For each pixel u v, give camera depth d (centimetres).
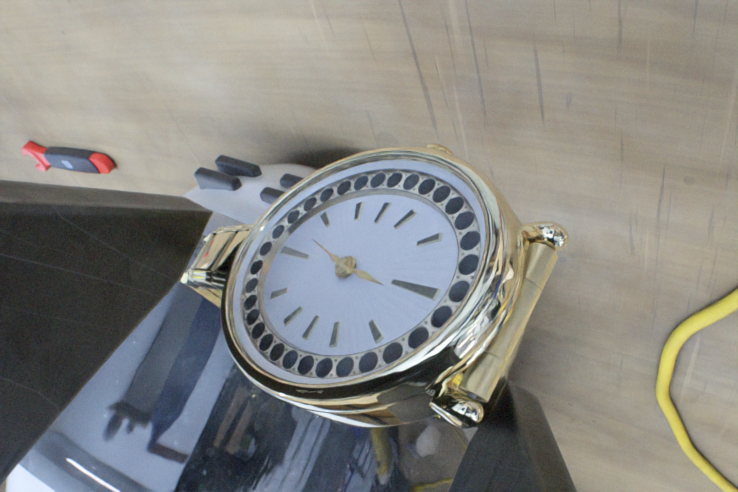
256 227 5.9
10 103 35.6
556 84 18.3
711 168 18.3
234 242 6.9
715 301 23.5
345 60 21.2
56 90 31.6
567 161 20.9
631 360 29.9
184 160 32.3
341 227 5.3
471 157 22.9
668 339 26.4
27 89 33.0
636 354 29.3
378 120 23.2
